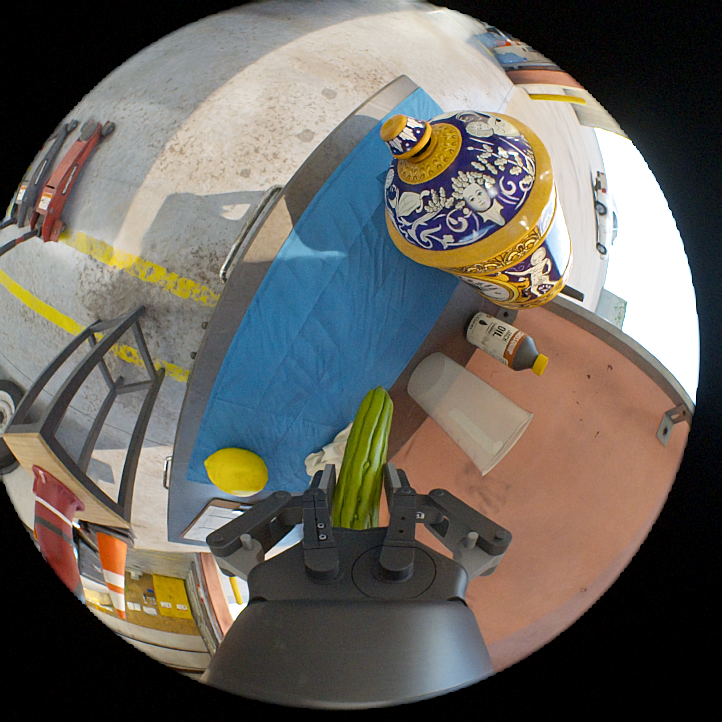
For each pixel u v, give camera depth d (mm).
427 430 609
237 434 285
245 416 277
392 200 160
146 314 820
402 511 84
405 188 140
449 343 383
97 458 913
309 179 177
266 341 243
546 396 371
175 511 315
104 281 630
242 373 248
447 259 146
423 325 330
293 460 360
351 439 168
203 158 605
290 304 234
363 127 161
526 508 298
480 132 76
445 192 111
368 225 224
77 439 771
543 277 144
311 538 68
